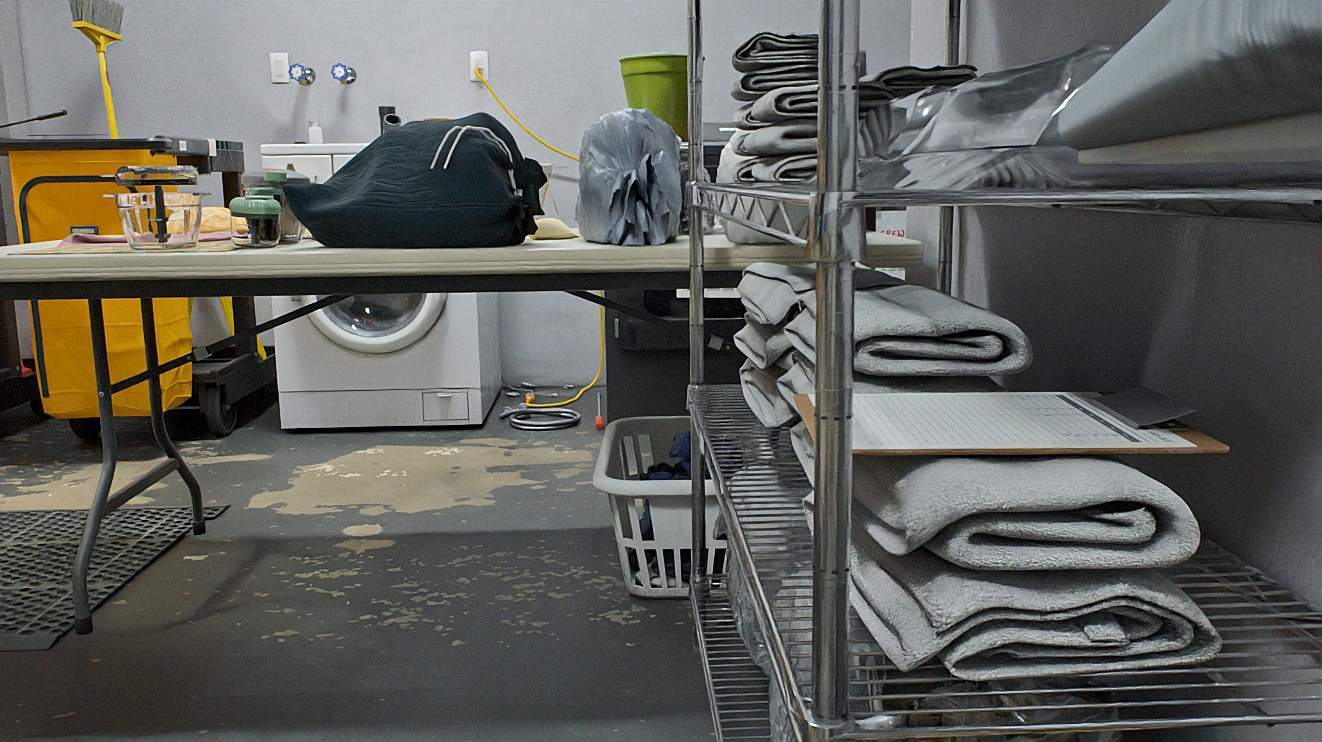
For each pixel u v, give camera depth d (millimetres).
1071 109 457
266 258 1946
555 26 4335
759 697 1832
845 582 712
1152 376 1213
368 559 2520
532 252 1969
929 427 921
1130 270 1260
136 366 3357
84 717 1791
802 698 769
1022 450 846
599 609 2213
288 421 3752
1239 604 927
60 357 3337
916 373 1166
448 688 1878
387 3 4288
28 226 3257
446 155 1967
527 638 2078
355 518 2826
